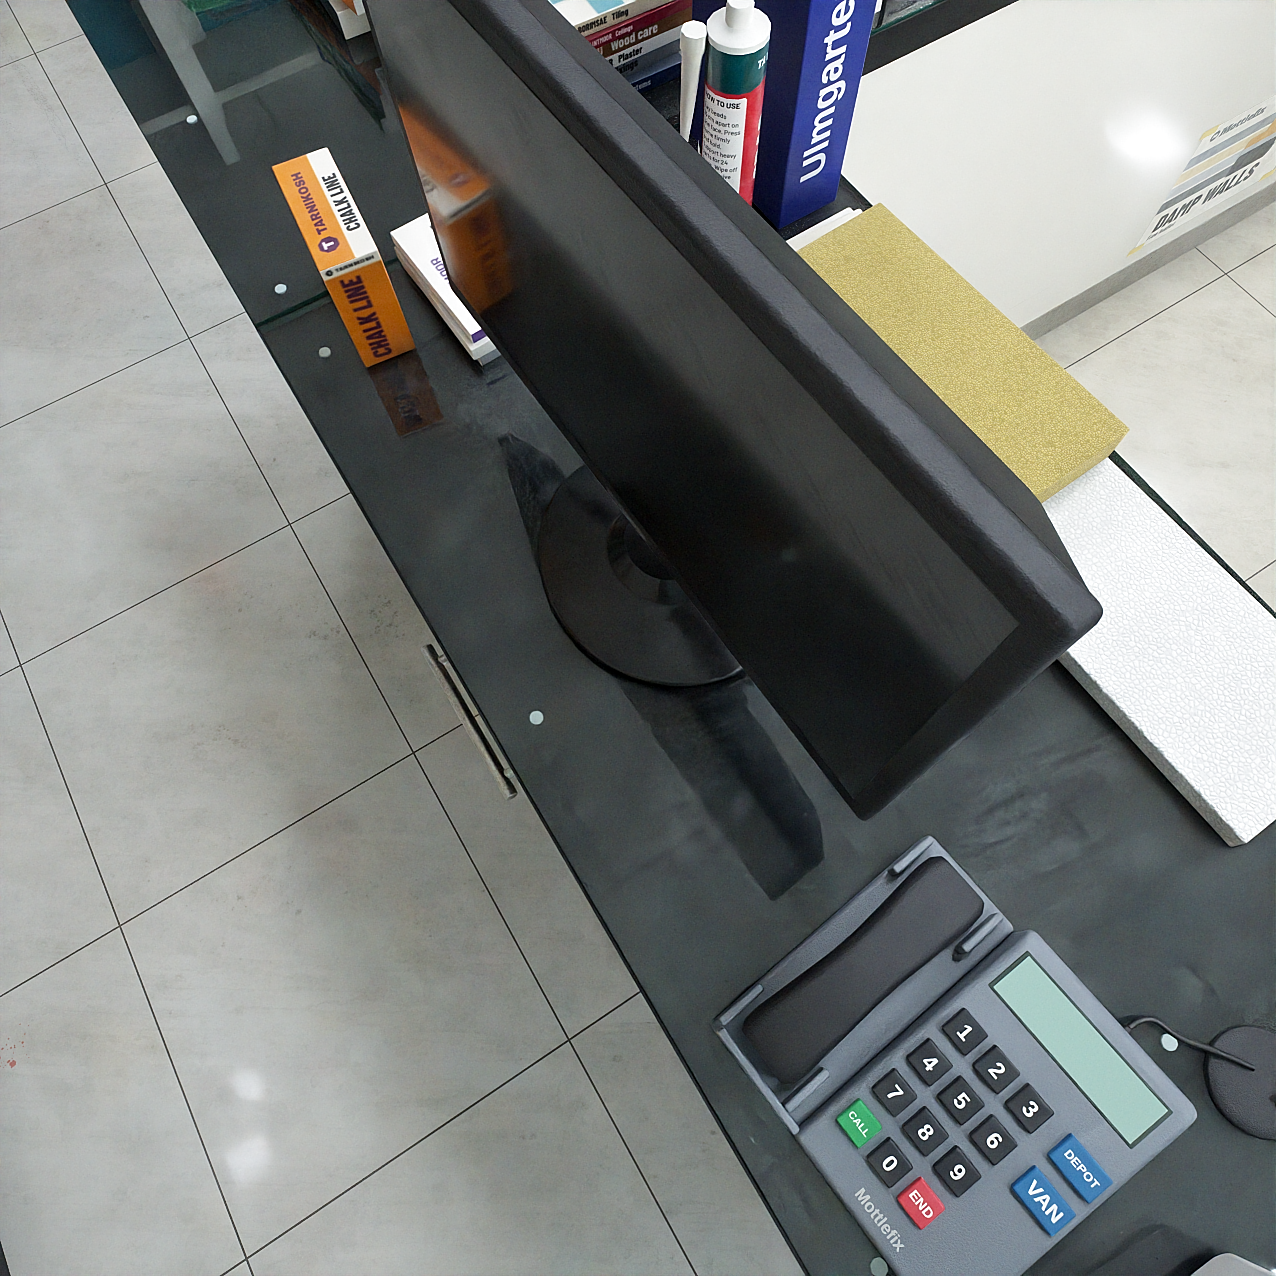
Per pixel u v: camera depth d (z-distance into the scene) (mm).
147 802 1724
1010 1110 545
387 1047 1552
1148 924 638
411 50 482
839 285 769
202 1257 1442
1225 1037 598
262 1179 1481
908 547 317
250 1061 1549
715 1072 610
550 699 713
